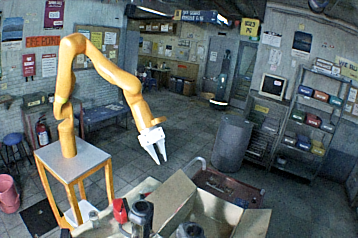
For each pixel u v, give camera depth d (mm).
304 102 2556
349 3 1230
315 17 2090
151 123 689
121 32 3008
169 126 3818
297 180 2510
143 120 681
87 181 2013
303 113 2431
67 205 1617
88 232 575
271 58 2668
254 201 1032
